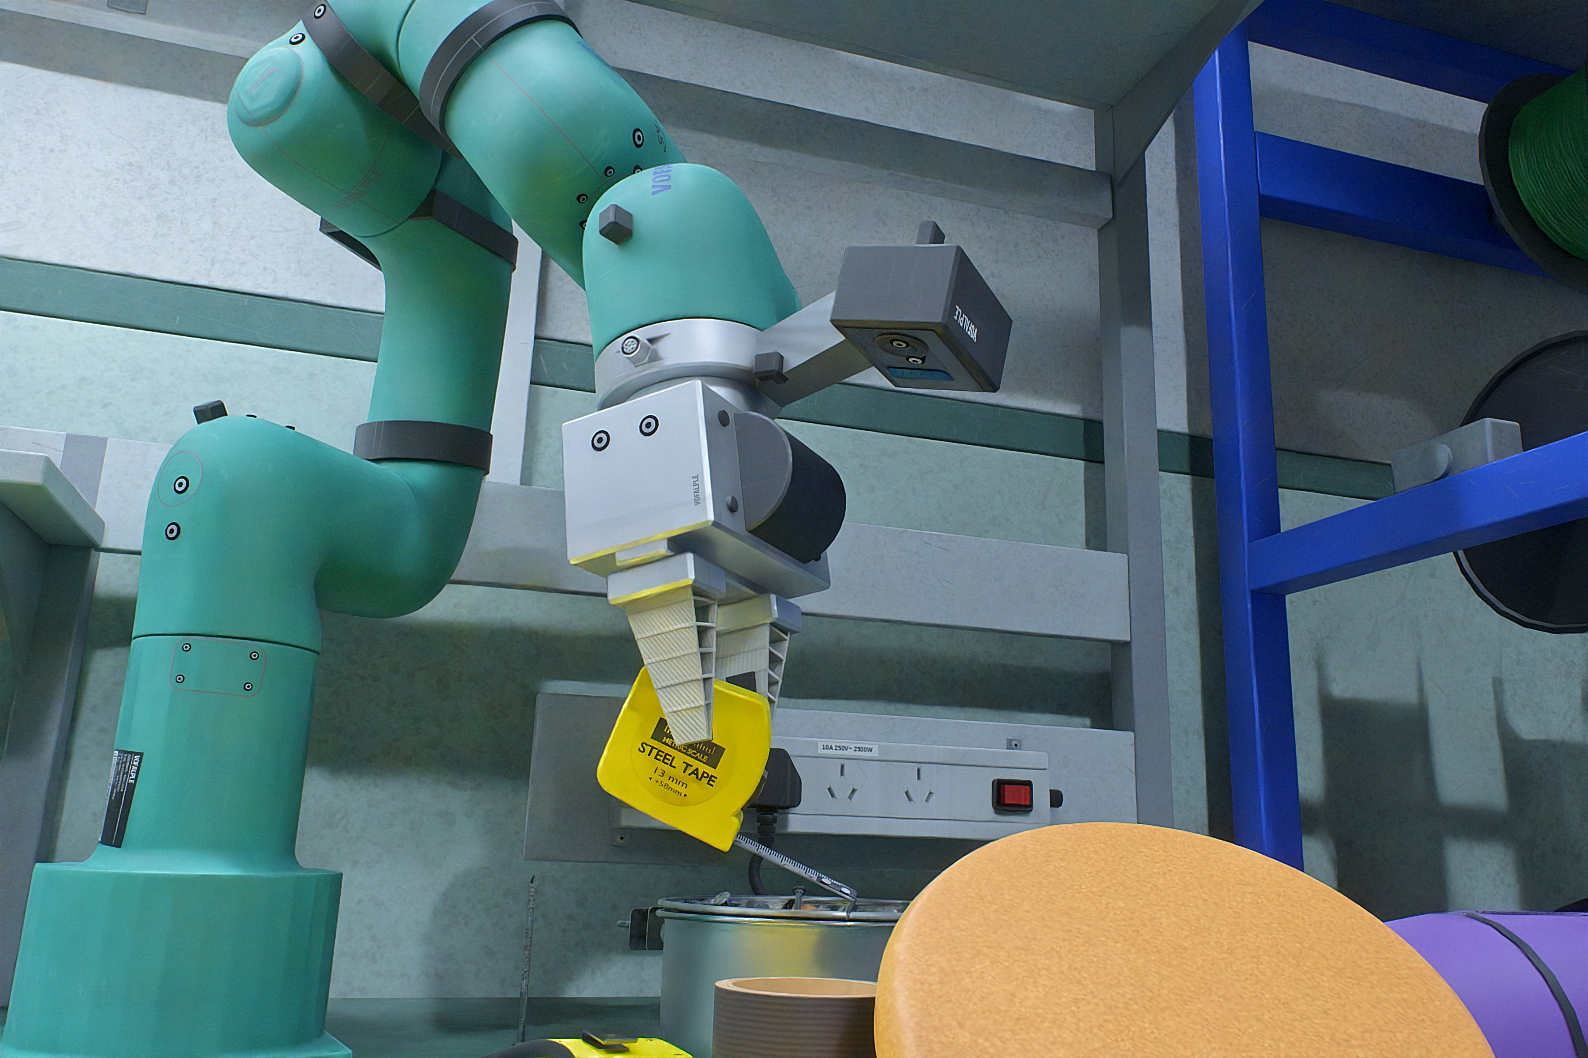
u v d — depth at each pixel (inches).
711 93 35.89
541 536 31.21
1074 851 13.95
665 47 38.30
